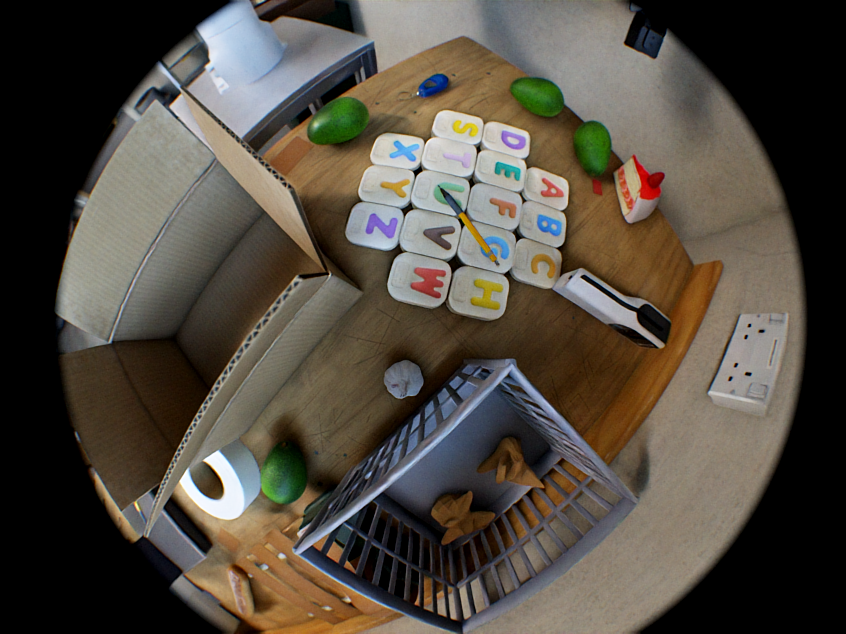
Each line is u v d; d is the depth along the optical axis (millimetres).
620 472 260
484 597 204
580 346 355
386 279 340
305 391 330
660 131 339
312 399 330
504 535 298
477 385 201
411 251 323
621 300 303
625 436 285
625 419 305
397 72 347
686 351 295
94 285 142
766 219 220
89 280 134
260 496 320
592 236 360
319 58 320
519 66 466
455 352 343
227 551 308
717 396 189
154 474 148
